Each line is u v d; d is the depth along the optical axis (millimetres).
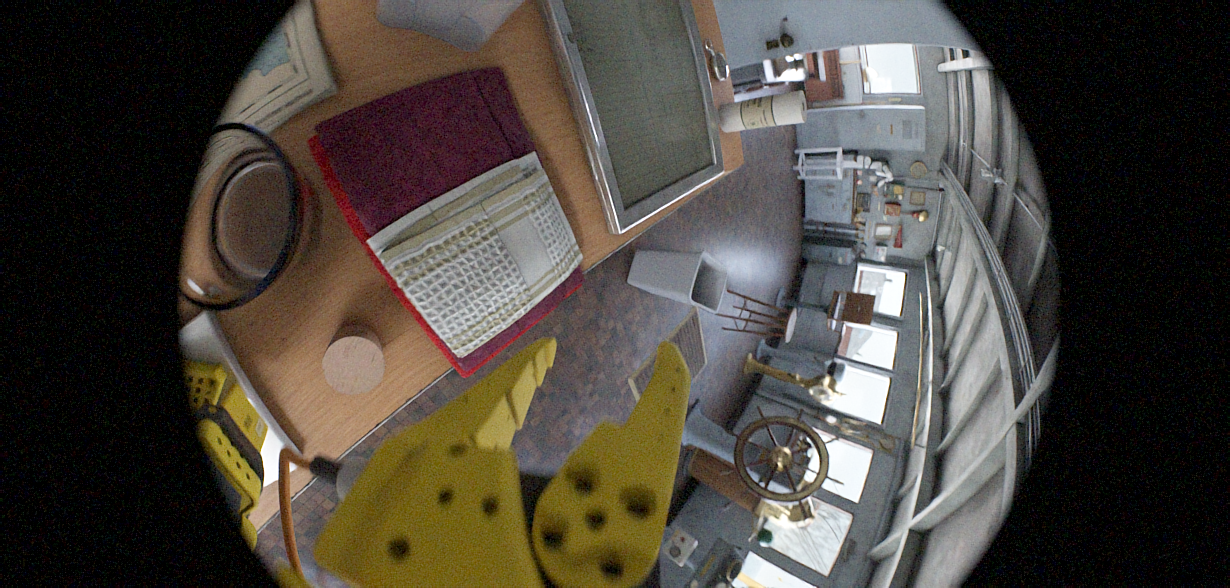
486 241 217
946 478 1378
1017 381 750
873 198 3976
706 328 2794
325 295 171
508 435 84
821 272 5051
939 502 1129
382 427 993
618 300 1836
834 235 4712
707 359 2959
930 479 1593
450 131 194
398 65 167
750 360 3879
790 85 3534
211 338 99
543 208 248
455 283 206
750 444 2489
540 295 267
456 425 68
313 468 51
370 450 961
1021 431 587
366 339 172
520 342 1401
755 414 3943
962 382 1688
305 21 96
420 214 183
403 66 170
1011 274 1082
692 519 3055
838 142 3572
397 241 173
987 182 1470
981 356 1422
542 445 1622
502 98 227
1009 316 945
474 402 78
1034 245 768
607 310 1784
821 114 3508
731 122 479
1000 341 994
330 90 133
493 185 214
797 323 4830
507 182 221
